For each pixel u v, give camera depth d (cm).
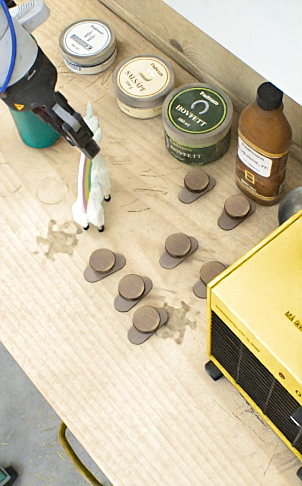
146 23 111.1
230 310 63.5
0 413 171.3
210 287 64.7
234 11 51.3
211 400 82.8
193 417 81.9
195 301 89.5
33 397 172.8
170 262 92.3
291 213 93.5
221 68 100.9
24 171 102.1
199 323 87.9
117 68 105.0
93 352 87.0
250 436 80.3
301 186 91.3
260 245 66.4
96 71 110.1
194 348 86.3
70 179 100.7
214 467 78.9
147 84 103.0
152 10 106.6
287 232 66.9
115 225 96.2
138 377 84.9
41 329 89.1
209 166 100.0
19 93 73.0
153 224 95.8
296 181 97.6
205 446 80.1
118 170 100.9
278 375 63.3
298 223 67.3
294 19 46.2
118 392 84.1
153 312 86.2
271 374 66.2
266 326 62.2
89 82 110.0
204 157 97.7
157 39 111.6
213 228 94.8
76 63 108.5
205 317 88.2
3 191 100.5
